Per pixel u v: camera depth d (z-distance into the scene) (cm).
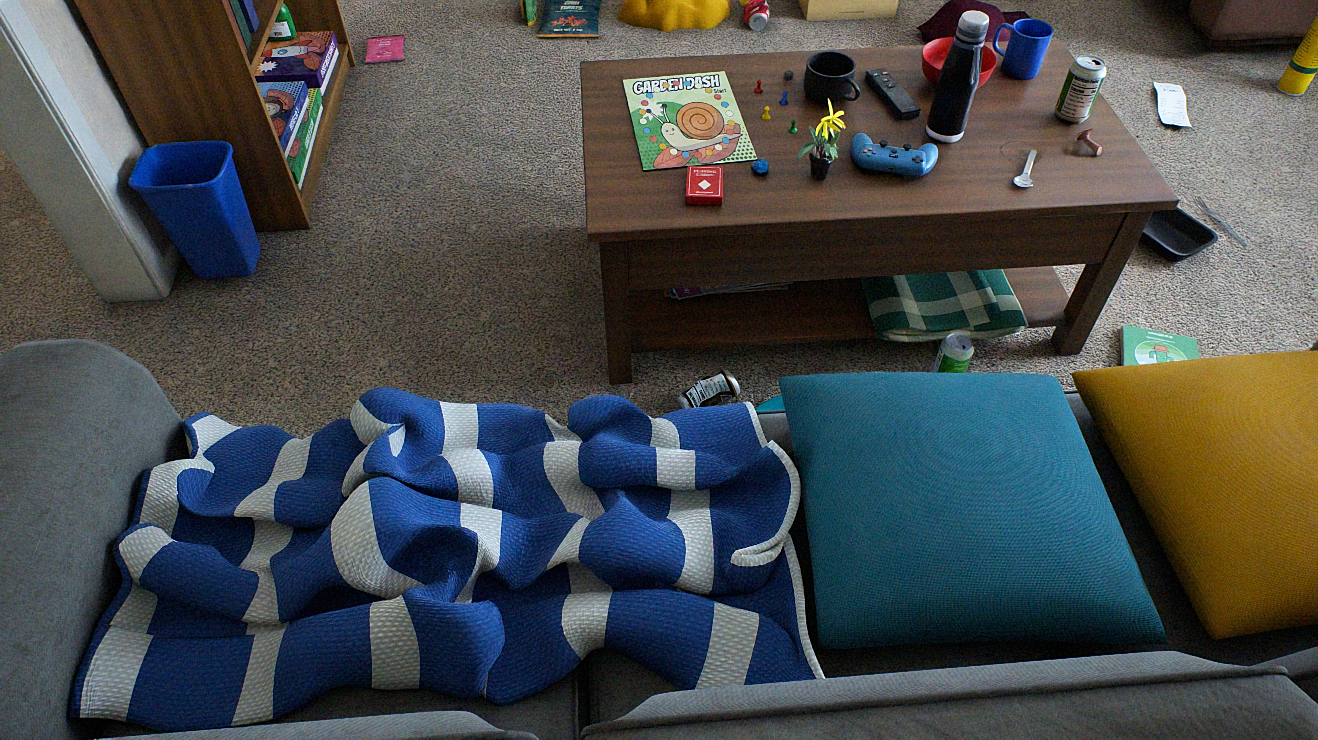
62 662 97.9
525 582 109.2
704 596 109.6
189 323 204.2
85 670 100.1
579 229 225.7
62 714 97.3
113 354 116.5
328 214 230.0
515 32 291.6
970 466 107.5
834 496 108.0
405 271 215.5
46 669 95.1
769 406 185.2
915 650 105.6
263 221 222.9
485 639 99.0
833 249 168.0
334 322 204.2
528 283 212.6
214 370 194.7
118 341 200.5
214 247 205.2
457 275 214.5
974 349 198.0
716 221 158.2
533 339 200.5
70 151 178.2
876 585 100.4
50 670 95.8
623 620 102.6
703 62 193.8
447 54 282.5
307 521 113.8
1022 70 186.9
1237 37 269.2
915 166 163.2
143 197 192.5
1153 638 101.6
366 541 102.3
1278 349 197.7
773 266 170.0
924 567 100.8
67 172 181.8
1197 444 111.4
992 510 104.0
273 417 186.0
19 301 209.1
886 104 182.7
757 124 178.1
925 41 284.5
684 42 286.9
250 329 202.9
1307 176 239.2
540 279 213.5
